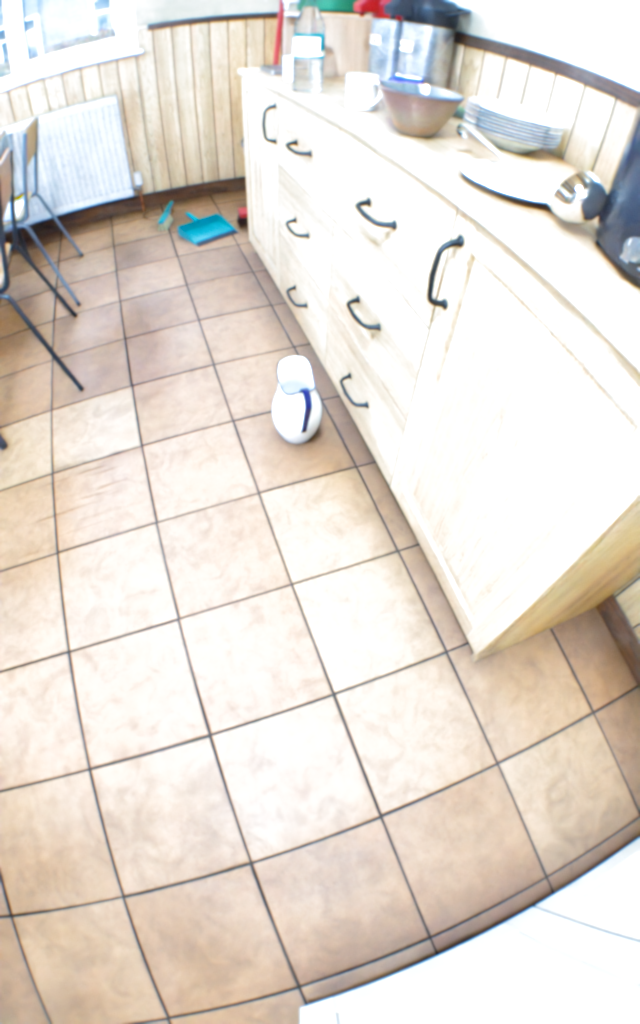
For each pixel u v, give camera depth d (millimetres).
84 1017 705
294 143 1130
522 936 709
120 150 1964
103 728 1052
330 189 1057
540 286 568
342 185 990
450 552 1097
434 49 848
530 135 743
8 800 943
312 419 1388
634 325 473
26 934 789
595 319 490
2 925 789
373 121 844
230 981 794
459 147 775
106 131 1843
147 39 1520
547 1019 413
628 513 576
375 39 951
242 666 1148
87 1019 703
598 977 454
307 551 1309
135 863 909
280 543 1317
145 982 773
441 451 997
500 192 627
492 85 888
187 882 899
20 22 1139
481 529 934
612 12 461
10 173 1117
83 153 1893
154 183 2280
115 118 1797
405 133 786
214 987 784
